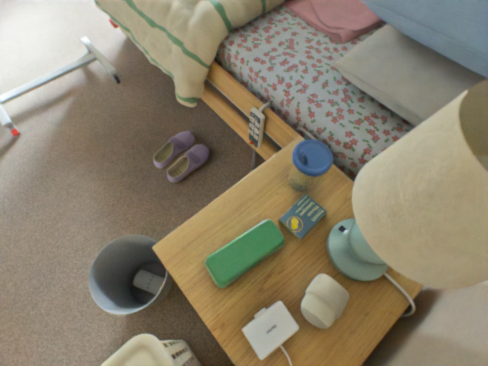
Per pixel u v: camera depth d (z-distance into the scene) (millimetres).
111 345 1006
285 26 937
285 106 844
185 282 524
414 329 517
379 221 315
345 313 505
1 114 1363
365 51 700
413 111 670
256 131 909
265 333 454
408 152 279
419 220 267
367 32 935
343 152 760
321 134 788
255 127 905
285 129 826
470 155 212
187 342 1016
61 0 1961
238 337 484
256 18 953
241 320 497
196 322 1046
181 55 912
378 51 688
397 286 521
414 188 264
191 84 961
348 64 723
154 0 935
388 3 575
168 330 1032
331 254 541
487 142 334
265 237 514
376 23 938
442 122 245
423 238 272
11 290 1084
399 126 749
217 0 850
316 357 473
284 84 818
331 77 830
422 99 647
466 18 501
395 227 296
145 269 1127
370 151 713
